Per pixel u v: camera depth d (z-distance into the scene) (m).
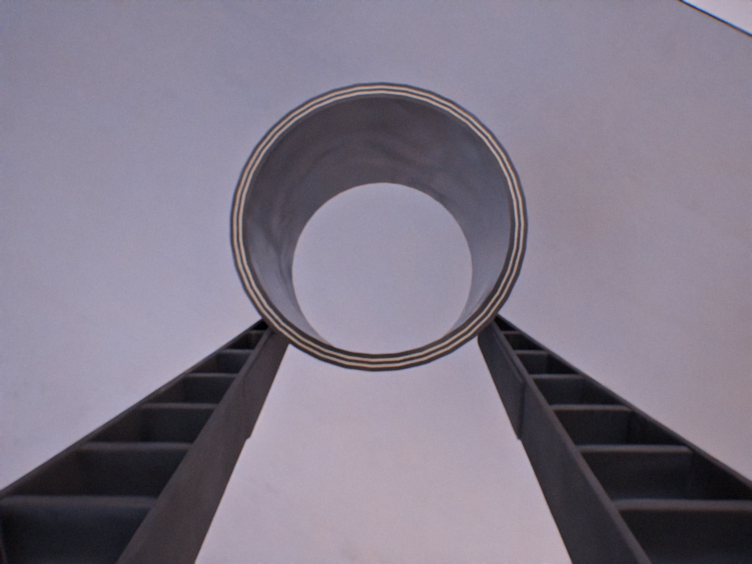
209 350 0.412
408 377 0.397
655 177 0.379
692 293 0.377
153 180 0.415
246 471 0.409
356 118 0.177
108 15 0.418
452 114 0.164
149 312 0.416
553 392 0.126
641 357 0.381
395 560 0.399
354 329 0.401
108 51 0.418
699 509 0.080
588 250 0.384
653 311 0.380
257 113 0.407
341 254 0.401
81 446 0.097
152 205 0.415
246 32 0.407
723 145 0.375
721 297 0.375
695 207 0.377
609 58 0.382
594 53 0.382
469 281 0.392
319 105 0.165
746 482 0.085
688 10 0.376
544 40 0.386
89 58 0.419
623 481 0.096
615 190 0.382
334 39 0.401
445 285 0.394
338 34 0.400
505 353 0.142
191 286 0.413
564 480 0.097
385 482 0.399
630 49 0.380
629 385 0.382
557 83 0.385
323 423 0.403
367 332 0.400
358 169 0.221
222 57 0.409
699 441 0.377
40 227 0.424
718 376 0.376
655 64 0.379
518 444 0.390
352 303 0.401
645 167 0.380
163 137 0.414
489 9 0.389
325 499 0.404
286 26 0.404
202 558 0.413
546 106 0.386
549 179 0.386
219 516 0.412
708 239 0.376
